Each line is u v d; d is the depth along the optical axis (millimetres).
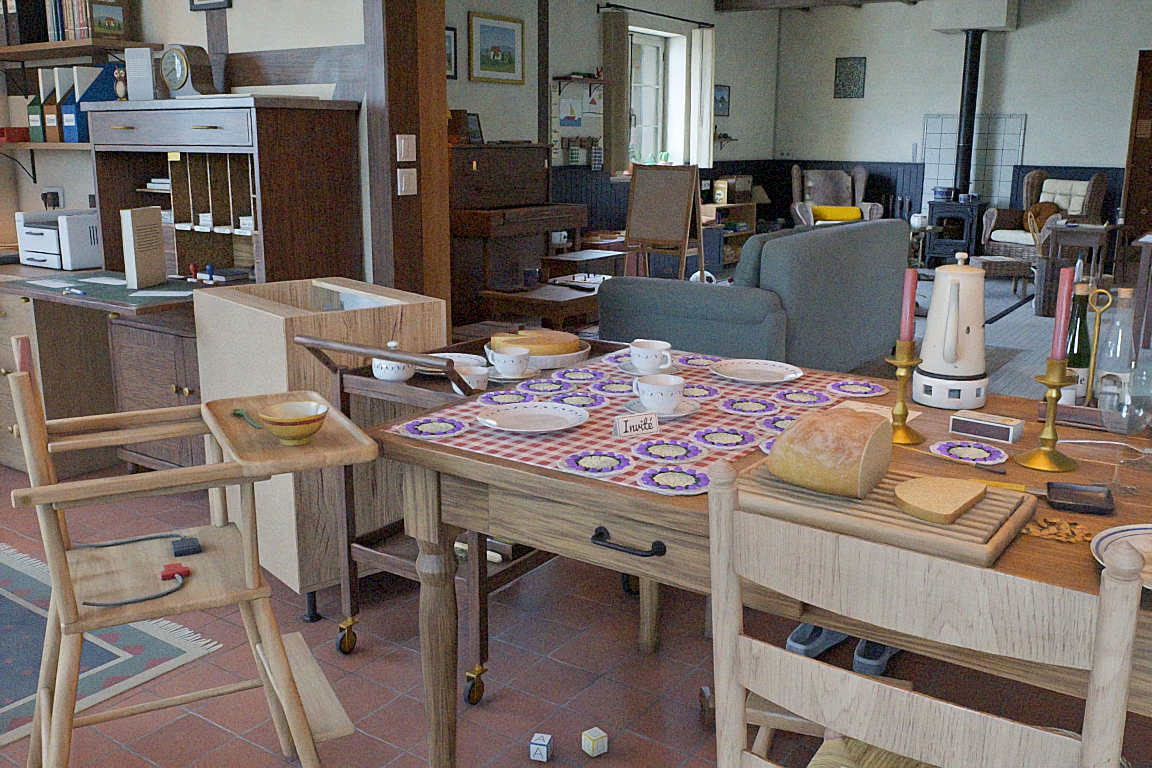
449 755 1911
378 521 2753
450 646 1855
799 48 11107
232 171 3423
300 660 1901
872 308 5203
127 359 3687
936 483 1398
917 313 7591
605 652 2563
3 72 4423
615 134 8539
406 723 2243
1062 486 1494
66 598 1468
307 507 2608
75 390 3806
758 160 11123
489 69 7301
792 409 1941
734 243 10718
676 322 4524
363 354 2189
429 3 3600
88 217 3783
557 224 7227
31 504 1388
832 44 10898
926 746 887
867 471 1374
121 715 1894
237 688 1989
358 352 2196
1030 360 6018
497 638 2630
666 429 1802
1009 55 9949
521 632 2663
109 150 3524
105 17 3805
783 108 11333
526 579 2984
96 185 3603
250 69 3665
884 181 10837
